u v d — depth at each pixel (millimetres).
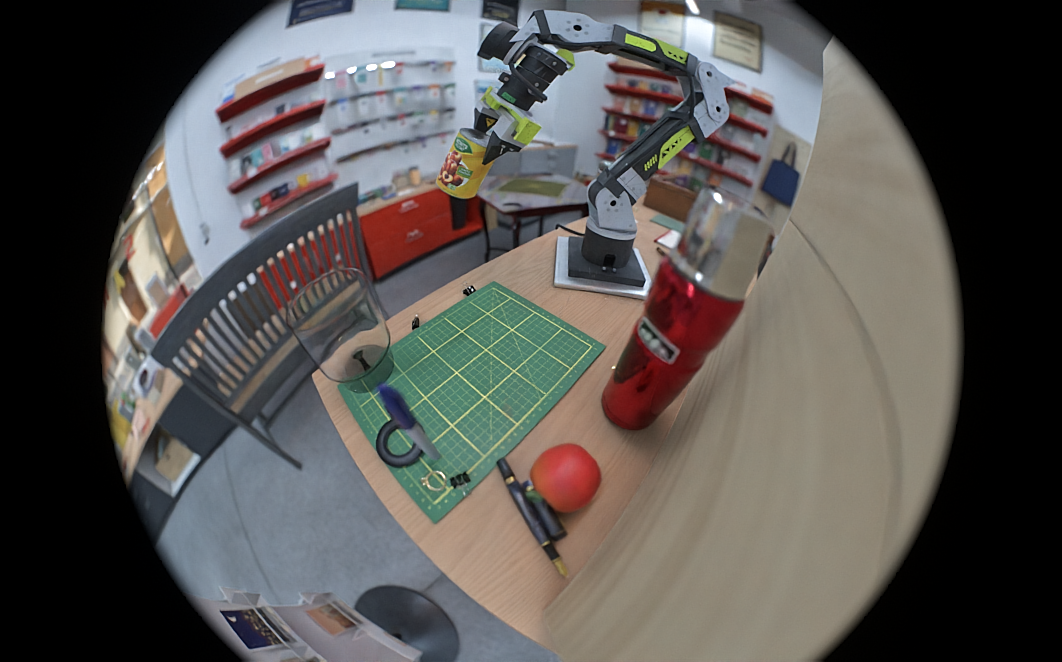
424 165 1939
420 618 562
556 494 184
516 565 179
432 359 324
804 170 1197
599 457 254
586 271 439
